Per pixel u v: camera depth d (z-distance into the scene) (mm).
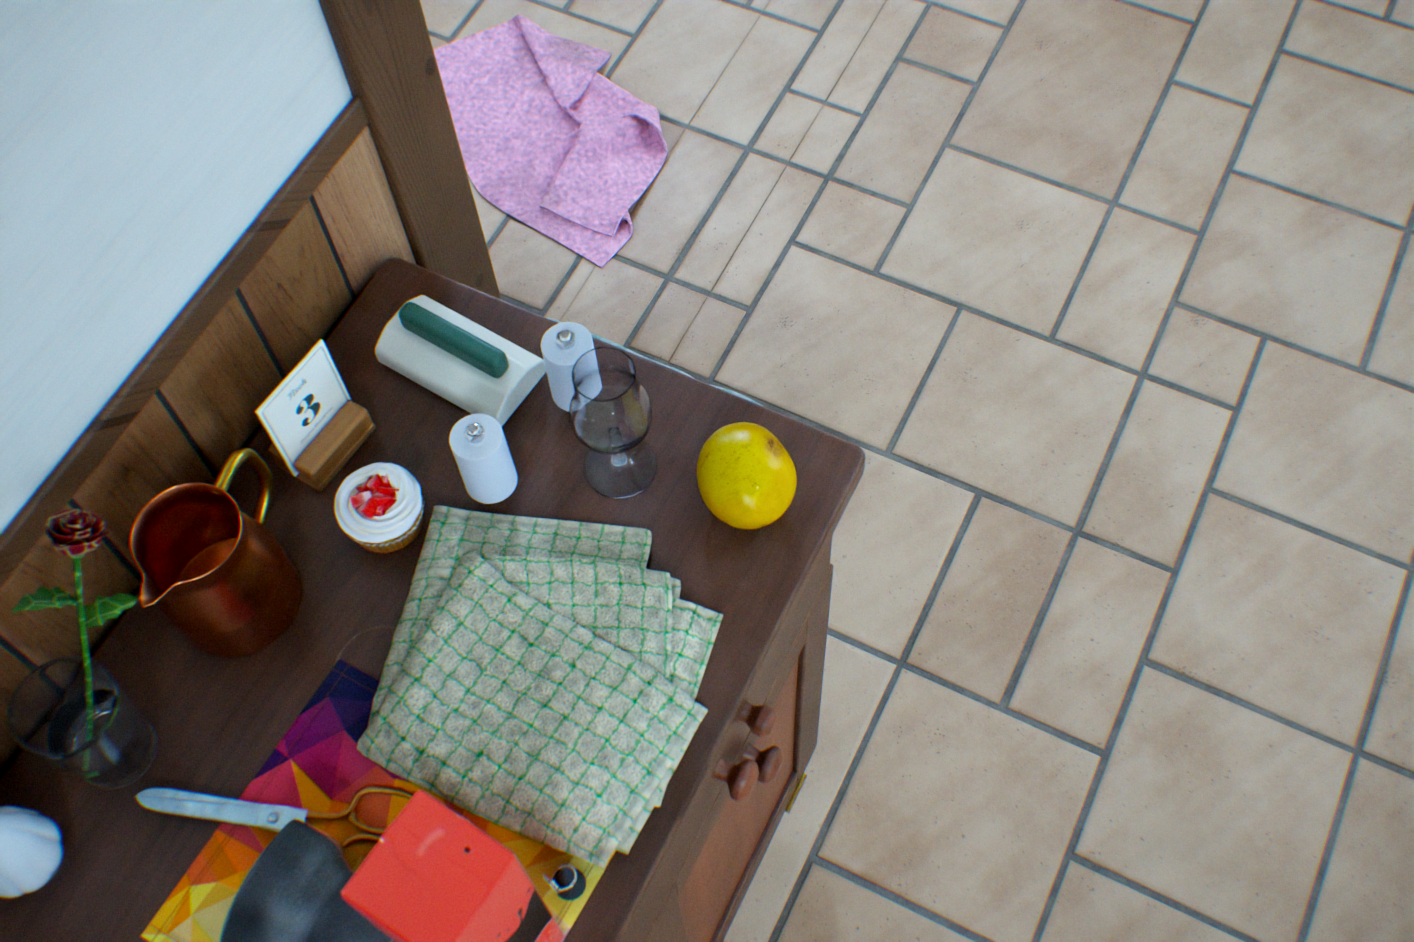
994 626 1968
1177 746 1881
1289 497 2050
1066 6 2520
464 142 2404
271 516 1158
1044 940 1768
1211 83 2426
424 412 1201
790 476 1106
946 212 2310
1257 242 2265
